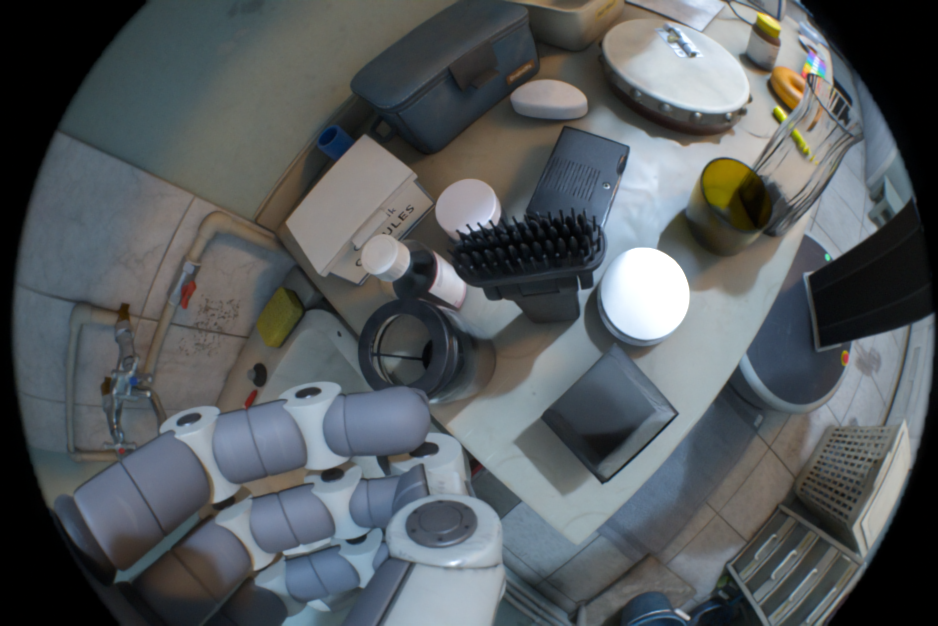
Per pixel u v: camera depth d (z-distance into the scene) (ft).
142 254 1.038
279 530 0.289
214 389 1.922
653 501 3.346
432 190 1.363
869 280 1.321
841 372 2.116
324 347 2.004
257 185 1.393
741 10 0.988
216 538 0.235
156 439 0.211
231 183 1.267
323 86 1.272
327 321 1.745
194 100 0.839
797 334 2.390
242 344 1.930
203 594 0.179
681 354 1.015
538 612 3.034
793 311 2.430
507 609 2.944
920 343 1.450
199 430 0.244
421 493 0.310
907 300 0.790
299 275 1.857
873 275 1.253
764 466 2.964
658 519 3.284
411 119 1.134
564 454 1.085
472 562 0.224
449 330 0.838
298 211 1.232
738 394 3.001
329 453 0.320
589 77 1.236
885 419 2.114
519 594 3.175
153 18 0.347
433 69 1.004
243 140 1.168
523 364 1.166
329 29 1.045
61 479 0.665
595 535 3.501
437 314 0.824
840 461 2.217
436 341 0.807
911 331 1.890
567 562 3.538
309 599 0.308
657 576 3.044
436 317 0.815
